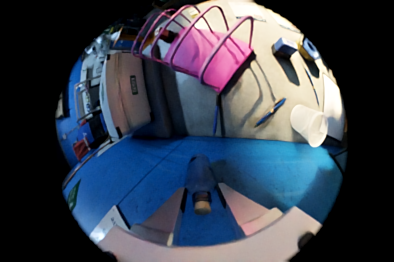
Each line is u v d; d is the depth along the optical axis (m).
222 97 0.216
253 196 0.095
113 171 0.185
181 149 0.257
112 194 0.104
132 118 0.229
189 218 0.085
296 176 0.083
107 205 0.072
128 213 0.077
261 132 0.213
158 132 0.358
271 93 0.148
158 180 0.156
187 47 0.147
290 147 0.155
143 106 0.264
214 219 0.080
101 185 0.118
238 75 0.165
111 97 0.140
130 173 0.178
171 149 0.267
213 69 0.168
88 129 0.482
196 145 0.264
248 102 0.192
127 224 0.056
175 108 0.299
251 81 0.159
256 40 0.077
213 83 0.189
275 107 0.156
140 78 0.217
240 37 0.090
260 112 0.189
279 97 0.141
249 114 0.207
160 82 0.258
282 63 0.082
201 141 0.282
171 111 0.314
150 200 0.111
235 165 0.163
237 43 0.100
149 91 0.264
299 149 0.133
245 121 0.222
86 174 0.143
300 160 0.105
